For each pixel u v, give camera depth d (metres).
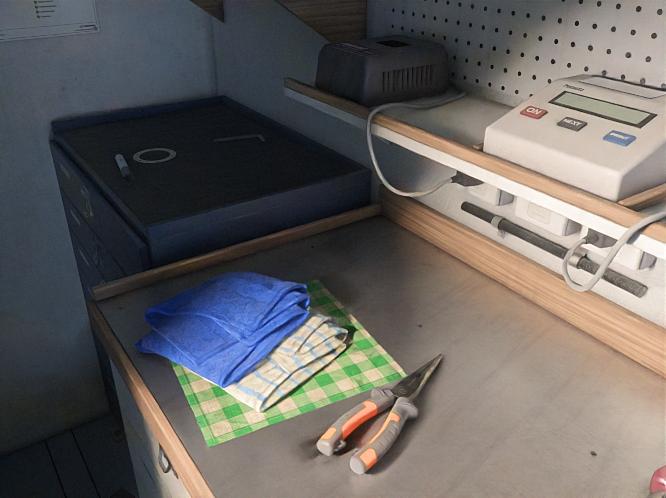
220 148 1.405
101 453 1.855
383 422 0.732
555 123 0.658
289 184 1.223
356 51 0.888
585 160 0.598
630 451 0.694
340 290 0.984
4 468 1.804
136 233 1.077
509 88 0.880
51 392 1.856
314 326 0.841
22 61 1.460
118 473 1.789
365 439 0.708
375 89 0.877
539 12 0.806
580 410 0.750
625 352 0.841
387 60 0.873
